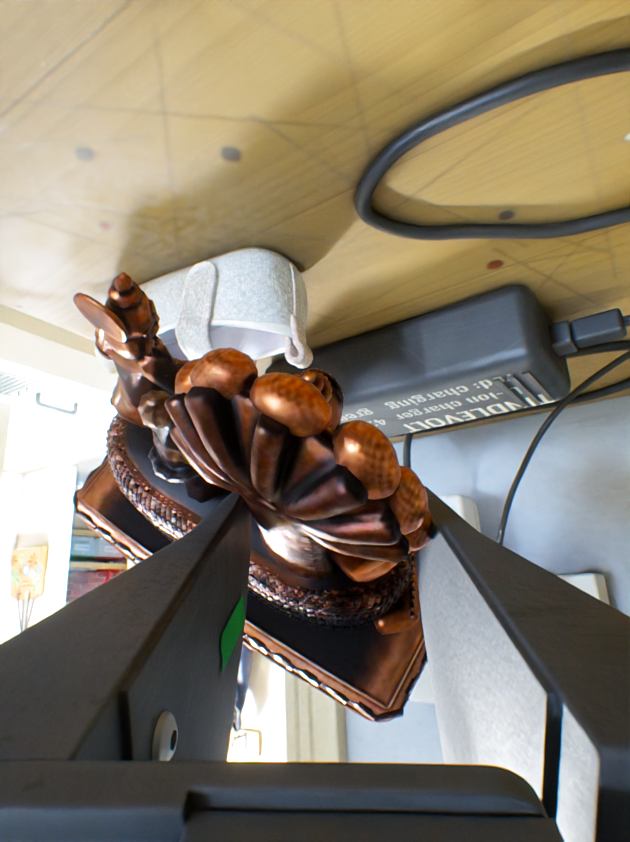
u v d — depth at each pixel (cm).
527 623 7.1
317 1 14.6
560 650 6.5
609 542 42.9
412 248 24.8
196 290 24.0
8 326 142.6
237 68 16.3
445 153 19.6
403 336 30.1
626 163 20.5
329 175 20.4
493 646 7.5
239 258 23.7
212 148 19.0
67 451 376.1
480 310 28.0
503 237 23.4
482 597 7.9
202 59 16.0
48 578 379.8
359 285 27.4
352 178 20.6
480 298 28.2
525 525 46.5
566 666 6.3
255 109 17.6
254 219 22.5
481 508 48.8
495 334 27.2
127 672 6.3
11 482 418.2
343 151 19.4
